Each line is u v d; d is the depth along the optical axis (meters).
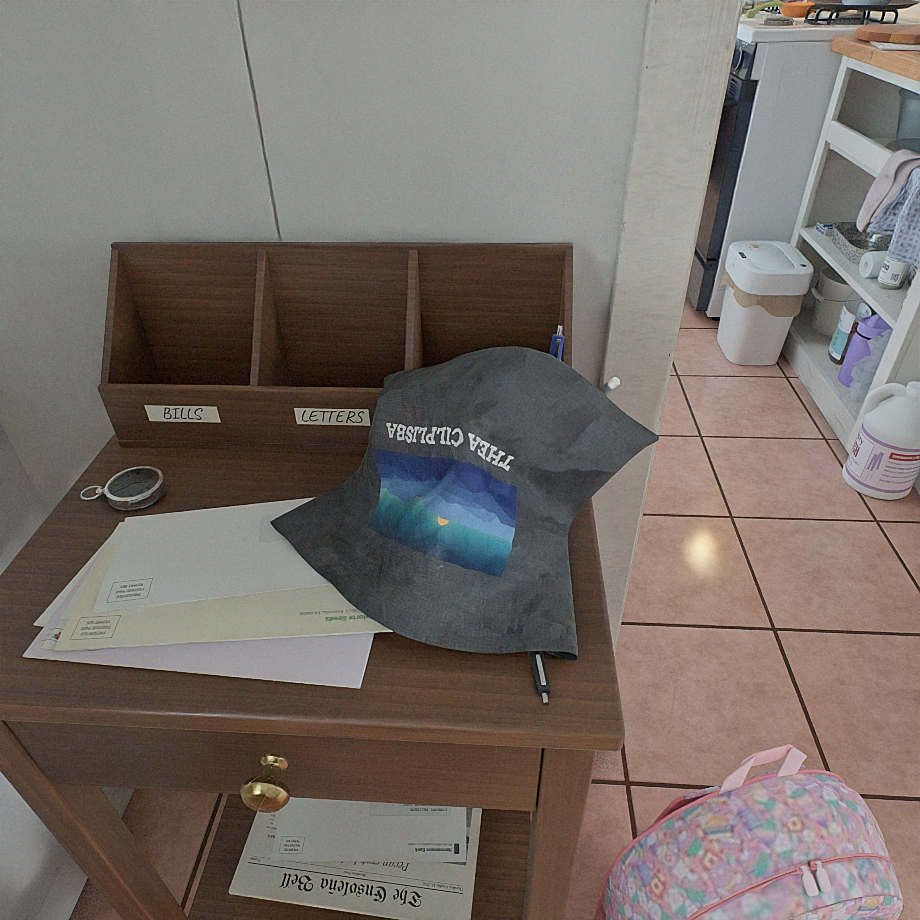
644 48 0.546
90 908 1.014
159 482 0.608
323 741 0.471
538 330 0.674
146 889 0.694
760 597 1.463
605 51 0.561
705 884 0.671
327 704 0.443
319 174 0.636
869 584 1.483
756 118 2.068
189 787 0.525
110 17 0.570
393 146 0.617
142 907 0.690
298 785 0.511
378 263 0.643
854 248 1.925
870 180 2.116
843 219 2.192
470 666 0.463
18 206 0.674
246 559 0.536
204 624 0.488
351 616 0.491
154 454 0.666
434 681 0.455
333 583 0.509
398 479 0.541
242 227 0.672
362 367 0.714
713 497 1.723
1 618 0.506
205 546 0.549
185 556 0.541
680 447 1.895
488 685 0.451
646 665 1.331
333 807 0.885
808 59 1.967
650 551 1.577
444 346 0.692
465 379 0.500
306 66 0.583
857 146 1.844
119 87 0.602
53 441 0.855
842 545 1.579
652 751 1.190
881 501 1.697
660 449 1.889
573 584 0.520
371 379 0.722
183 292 0.675
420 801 0.514
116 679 0.461
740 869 0.665
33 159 0.646
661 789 1.137
